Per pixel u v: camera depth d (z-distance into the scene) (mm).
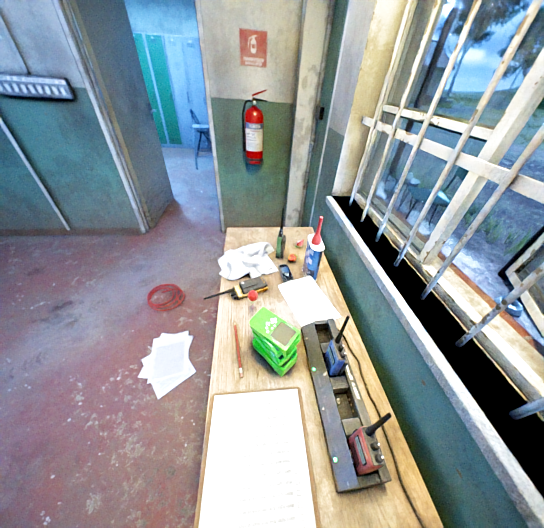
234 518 402
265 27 1477
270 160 2026
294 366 623
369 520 414
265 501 420
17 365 1269
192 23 3976
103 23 1627
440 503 468
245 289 786
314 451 485
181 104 4321
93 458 998
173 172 3695
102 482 944
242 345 660
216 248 2223
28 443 1021
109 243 2162
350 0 799
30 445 1016
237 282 854
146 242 2215
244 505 414
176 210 2743
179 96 4239
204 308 1661
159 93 4171
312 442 497
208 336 1490
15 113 1582
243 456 467
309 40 1446
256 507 414
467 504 408
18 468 957
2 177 1823
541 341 1653
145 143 2246
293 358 596
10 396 1153
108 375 1263
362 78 759
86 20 1461
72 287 1722
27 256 1945
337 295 840
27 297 1622
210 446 475
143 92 2211
